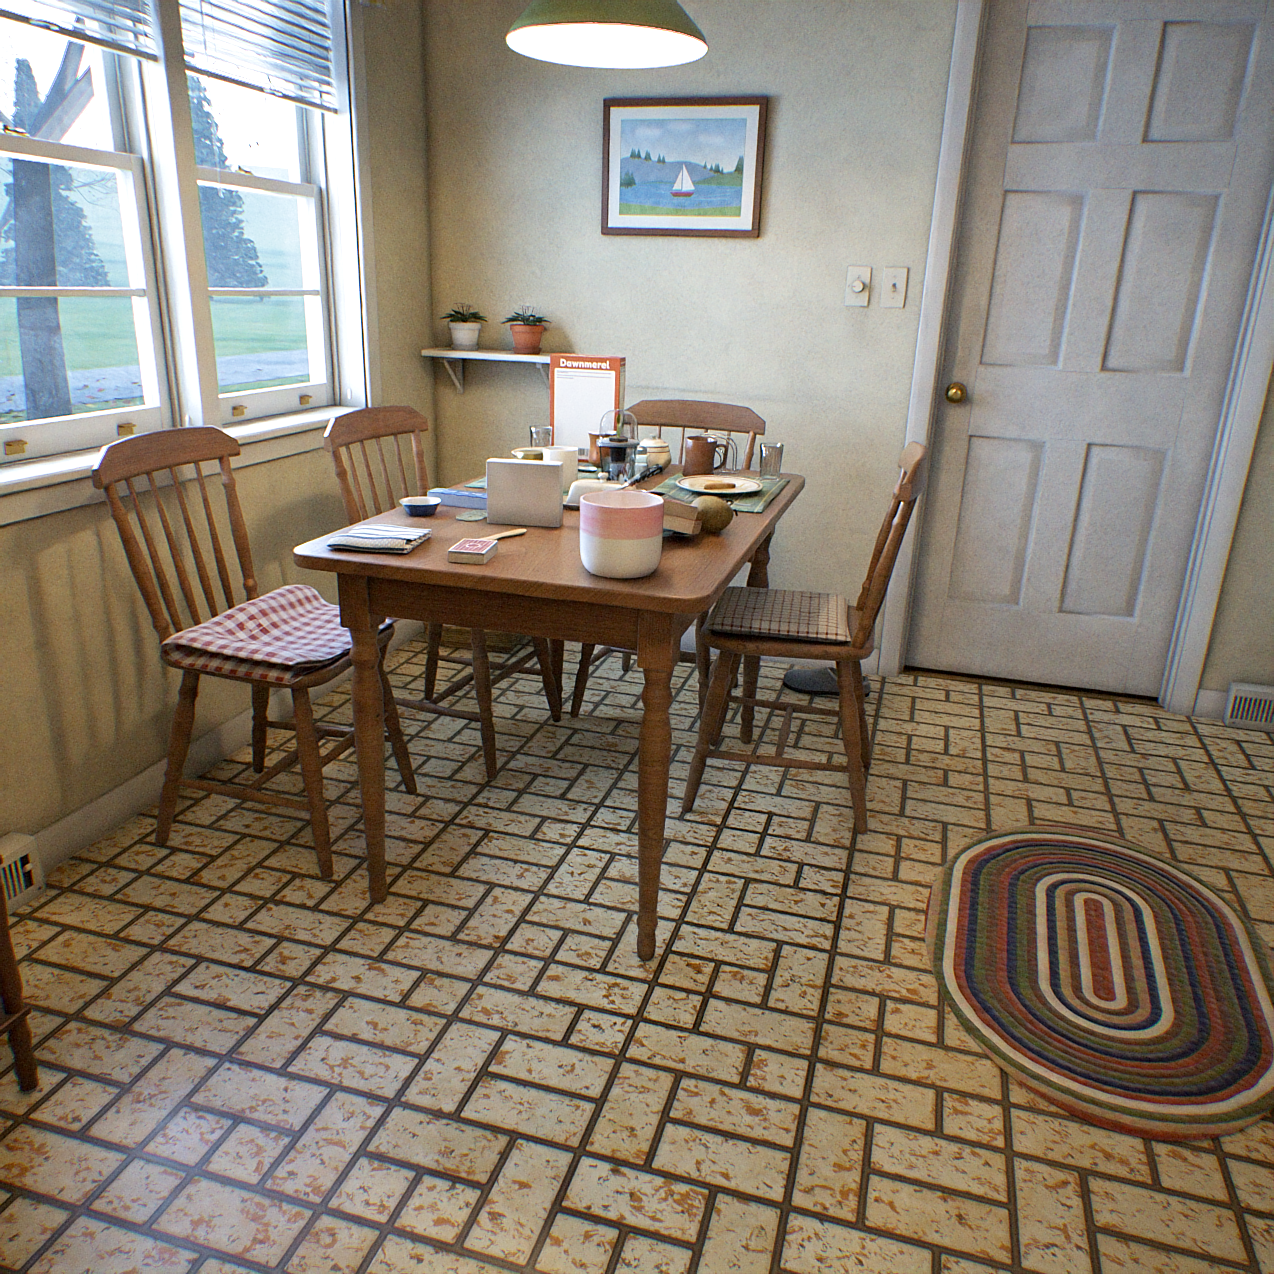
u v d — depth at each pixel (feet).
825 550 11.039
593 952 6.469
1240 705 10.120
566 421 9.037
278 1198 4.694
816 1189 4.832
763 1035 5.806
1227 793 8.843
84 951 6.327
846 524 10.889
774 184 10.074
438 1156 4.942
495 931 6.644
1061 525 10.545
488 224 11.001
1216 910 7.104
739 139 9.993
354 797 8.275
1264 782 9.069
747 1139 5.099
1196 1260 4.551
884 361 10.283
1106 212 9.594
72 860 7.281
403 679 10.709
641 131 10.226
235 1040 5.639
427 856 7.472
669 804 8.331
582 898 7.028
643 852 6.118
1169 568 10.378
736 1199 4.765
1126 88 9.261
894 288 9.998
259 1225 4.560
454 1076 5.435
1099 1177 4.955
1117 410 10.074
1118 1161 5.051
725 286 10.499
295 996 5.993
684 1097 5.347
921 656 11.378
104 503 7.260
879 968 6.411
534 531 6.570
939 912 6.967
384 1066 5.488
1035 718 10.264
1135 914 7.024
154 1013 5.823
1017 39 9.380
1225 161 9.218
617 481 7.274
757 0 9.632
